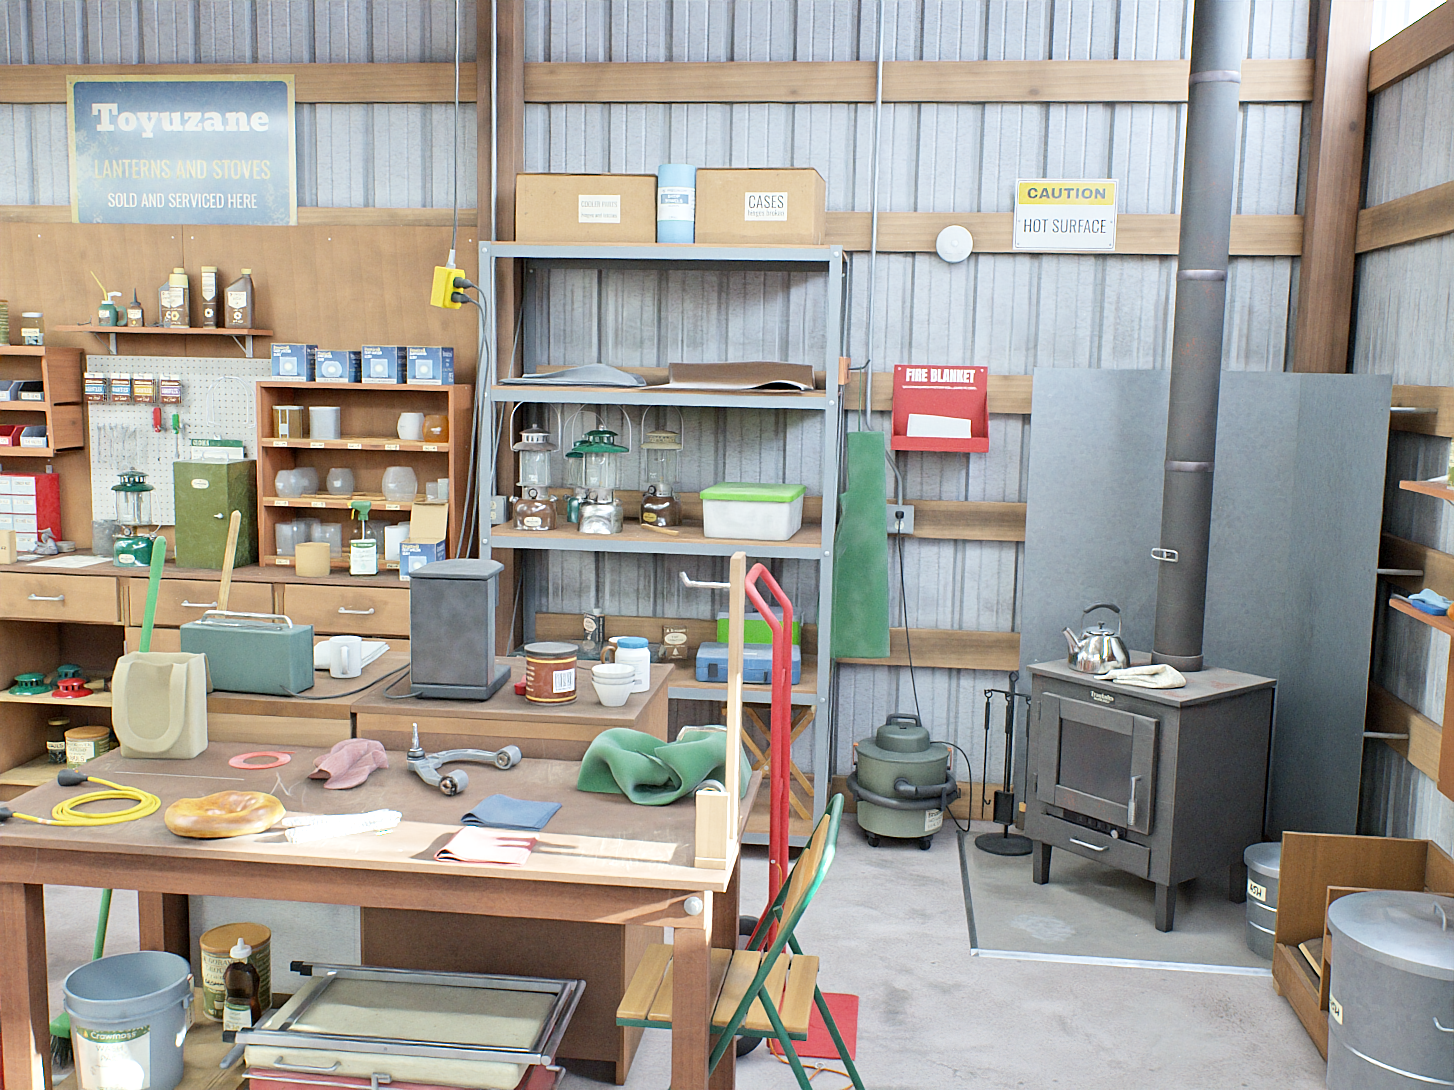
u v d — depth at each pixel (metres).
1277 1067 3.523
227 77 5.361
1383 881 3.910
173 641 5.123
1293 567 4.904
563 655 3.342
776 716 3.428
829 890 4.641
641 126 5.237
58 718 5.548
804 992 2.882
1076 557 5.064
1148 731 4.249
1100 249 5.057
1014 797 5.204
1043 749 4.572
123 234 5.481
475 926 3.362
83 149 5.466
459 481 5.210
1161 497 5.001
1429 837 4.083
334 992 3.032
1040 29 5.024
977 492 5.261
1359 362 4.854
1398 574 4.114
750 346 5.293
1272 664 5.029
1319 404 4.671
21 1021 2.813
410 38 5.298
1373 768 4.570
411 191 5.373
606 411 5.405
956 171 5.121
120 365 5.552
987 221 5.094
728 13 5.165
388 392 5.434
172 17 5.398
